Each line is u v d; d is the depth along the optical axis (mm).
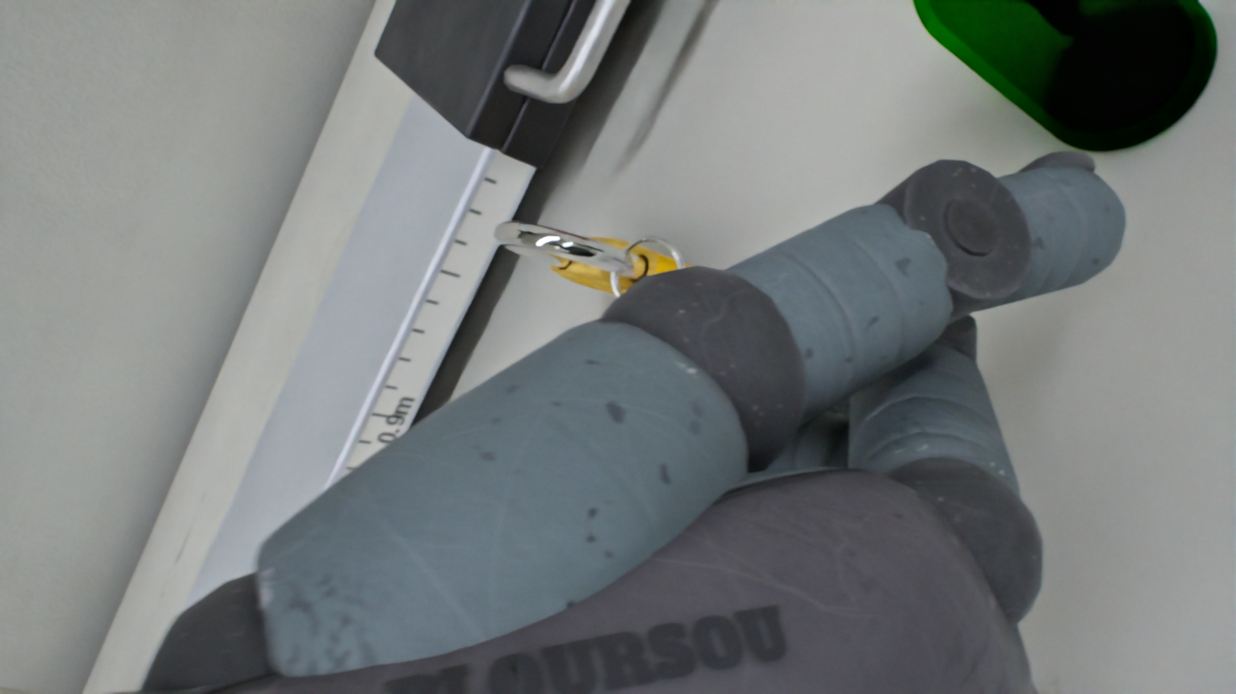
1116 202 111
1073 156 115
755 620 65
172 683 63
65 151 394
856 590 69
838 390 92
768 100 222
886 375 109
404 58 276
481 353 292
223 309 464
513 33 233
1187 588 138
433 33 265
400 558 63
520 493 66
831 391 92
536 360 80
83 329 434
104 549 496
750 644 64
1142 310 151
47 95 381
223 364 462
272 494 313
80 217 410
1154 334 148
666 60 254
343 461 283
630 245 210
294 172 449
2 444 441
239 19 404
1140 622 142
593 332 82
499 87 238
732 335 83
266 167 441
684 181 238
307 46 423
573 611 64
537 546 64
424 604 61
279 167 444
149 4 384
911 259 95
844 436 141
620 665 61
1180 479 142
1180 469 142
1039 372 161
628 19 271
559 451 69
